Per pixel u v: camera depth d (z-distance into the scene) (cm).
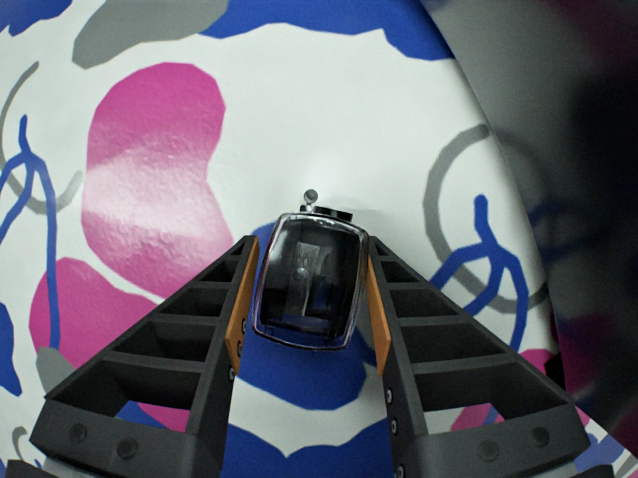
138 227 13.8
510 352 7.1
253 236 12.3
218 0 12.9
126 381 7.1
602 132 6.2
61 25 12.5
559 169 8.7
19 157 13.1
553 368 15.0
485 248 14.4
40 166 13.3
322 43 13.3
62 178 13.4
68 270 13.8
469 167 14.1
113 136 13.3
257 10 13.0
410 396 6.2
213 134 13.6
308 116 13.6
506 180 14.2
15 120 12.9
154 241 13.9
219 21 13.0
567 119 7.3
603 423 9.5
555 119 7.8
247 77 13.4
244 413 14.8
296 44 13.3
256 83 13.4
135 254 13.9
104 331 14.2
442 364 7.0
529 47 7.2
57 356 14.2
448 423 15.3
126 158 13.5
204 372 6.7
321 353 14.6
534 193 10.8
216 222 13.9
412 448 5.4
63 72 12.8
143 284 14.0
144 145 13.5
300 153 13.8
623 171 6.0
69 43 12.6
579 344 10.8
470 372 6.9
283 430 14.9
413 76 13.6
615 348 8.3
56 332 14.1
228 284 9.7
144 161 13.5
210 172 13.7
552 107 7.7
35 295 13.9
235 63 13.3
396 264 10.9
